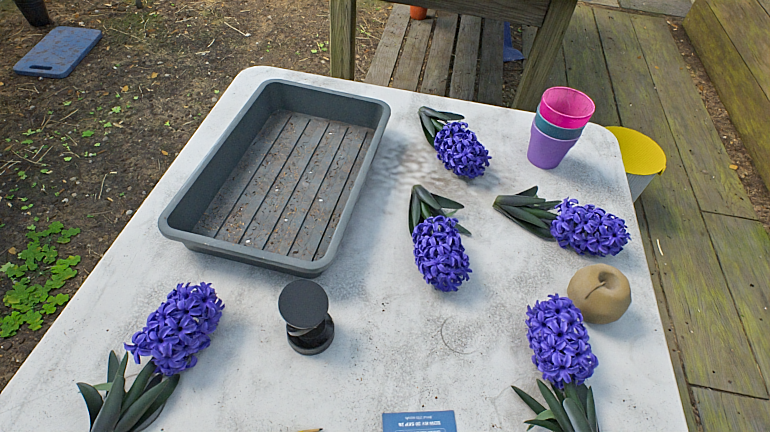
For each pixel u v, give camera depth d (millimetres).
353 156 797
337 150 806
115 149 1812
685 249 1724
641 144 1706
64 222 1565
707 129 2246
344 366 556
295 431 505
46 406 501
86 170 1724
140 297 593
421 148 833
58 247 1499
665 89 2457
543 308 575
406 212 728
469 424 525
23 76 2059
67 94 2005
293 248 662
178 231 598
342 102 834
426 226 640
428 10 2250
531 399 545
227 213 690
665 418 550
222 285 614
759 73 2174
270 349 562
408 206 737
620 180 822
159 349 502
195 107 2022
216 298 551
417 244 639
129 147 1826
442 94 1794
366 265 655
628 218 762
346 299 617
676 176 1995
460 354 579
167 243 651
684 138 2184
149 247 644
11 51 2172
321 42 2472
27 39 2249
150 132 1894
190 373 536
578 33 2791
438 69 1909
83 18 2414
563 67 2514
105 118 1923
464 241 700
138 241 649
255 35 2462
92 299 586
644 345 611
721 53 2500
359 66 2353
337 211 715
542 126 763
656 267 1663
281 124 836
